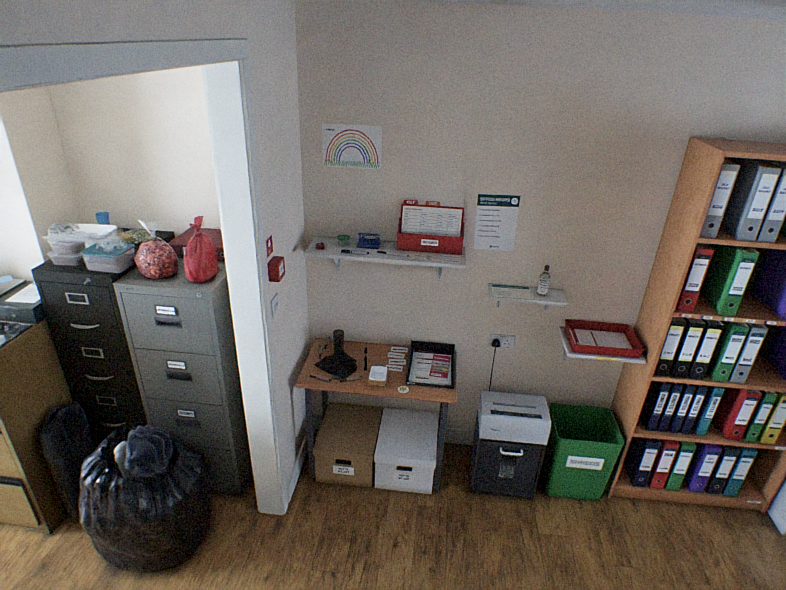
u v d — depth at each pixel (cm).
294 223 254.3
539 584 245.2
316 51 232.2
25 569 240.2
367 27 225.4
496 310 283.4
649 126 231.5
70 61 93.3
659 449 280.5
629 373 278.1
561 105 231.6
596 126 234.0
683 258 227.0
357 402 324.2
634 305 273.1
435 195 257.3
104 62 102.7
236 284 211.2
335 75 236.1
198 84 244.4
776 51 212.0
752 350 242.3
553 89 228.8
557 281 271.5
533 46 221.8
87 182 274.3
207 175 265.3
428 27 222.8
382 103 239.6
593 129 234.8
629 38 216.2
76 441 255.6
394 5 220.3
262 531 265.8
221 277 238.0
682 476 283.3
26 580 235.4
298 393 290.3
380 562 252.8
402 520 275.4
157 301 230.5
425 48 226.8
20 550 248.9
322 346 294.1
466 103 235.6
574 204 251.7
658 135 232.8
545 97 230.8
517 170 247.2
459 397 313.8
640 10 210.6
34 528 258.1
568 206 252.5
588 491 288.2
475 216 260.0
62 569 241.4
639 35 215.3
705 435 270.6
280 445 256.3
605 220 253.7
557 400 307.0
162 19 124.5
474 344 295.1
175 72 243.0
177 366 246.5
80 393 263.8
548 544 265.2
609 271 265.8
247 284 210.7
